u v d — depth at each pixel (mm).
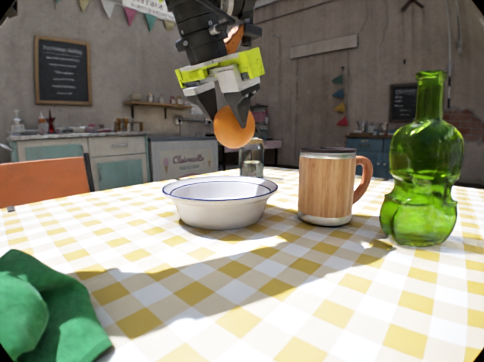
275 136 4149
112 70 2588
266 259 260
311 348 146
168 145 2554
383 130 2927
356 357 137
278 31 3808
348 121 3347
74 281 170
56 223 359
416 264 239
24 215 390
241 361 138
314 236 317
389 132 3017
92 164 1982
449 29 2268
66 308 156
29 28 1916
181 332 160
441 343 137
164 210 429
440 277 212
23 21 1855
